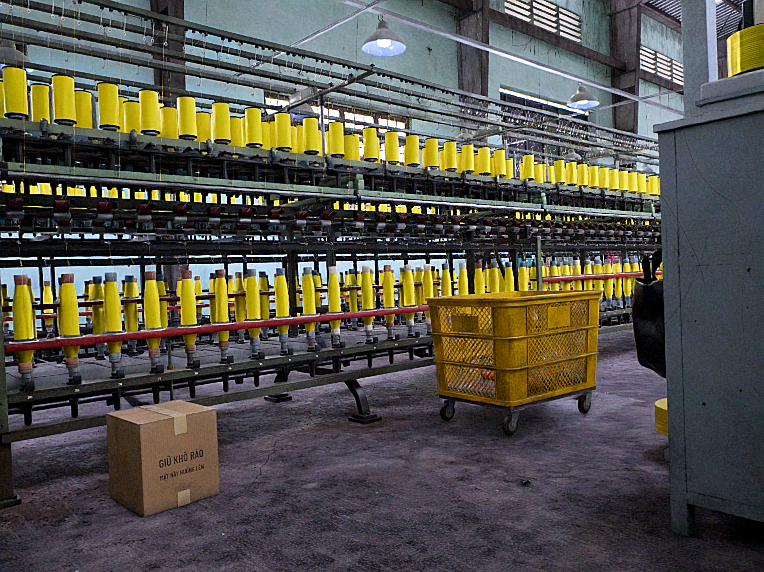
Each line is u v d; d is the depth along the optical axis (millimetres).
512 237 4744
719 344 1707
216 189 2772
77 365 2507
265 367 3479
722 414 1709
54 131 2385
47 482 2568
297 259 6499
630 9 16683
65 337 2466
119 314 2612
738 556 1668
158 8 8619
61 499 2352
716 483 1730
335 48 10705
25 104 2313
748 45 1723
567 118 4504
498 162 4224
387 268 3644
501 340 2947
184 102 2723
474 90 12651
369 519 2031
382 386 4476
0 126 2265
